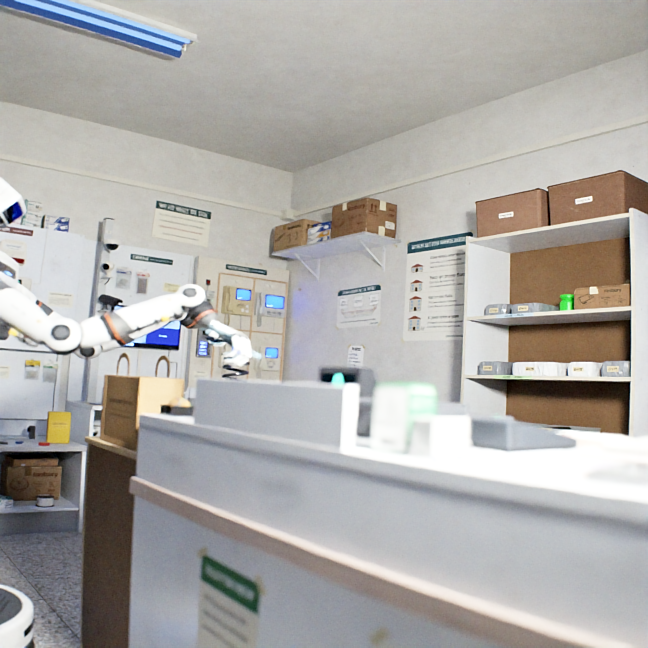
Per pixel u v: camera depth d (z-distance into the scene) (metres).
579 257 2.985
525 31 2.744
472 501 0.743
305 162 4.761
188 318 2.073
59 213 3.910
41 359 3.770
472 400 3.058
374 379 1.207
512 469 0.776
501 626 0.663
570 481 0.681
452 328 3.571
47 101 3.720
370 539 0.867
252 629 1.058
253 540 1.055
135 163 4.235
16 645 1.482
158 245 4.310
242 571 1.103
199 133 4.236
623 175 2.523
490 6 2.564
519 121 3.356
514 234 2.900
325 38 2.928
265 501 1.073
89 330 1.436
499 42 2.863
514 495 0.697
